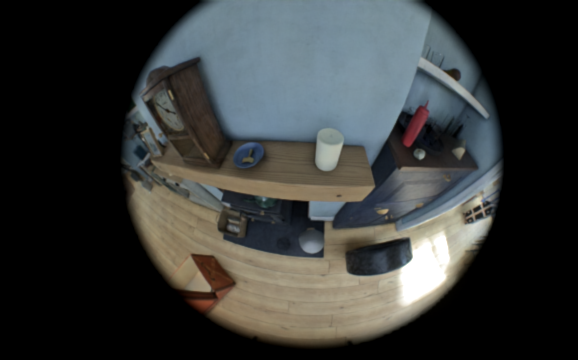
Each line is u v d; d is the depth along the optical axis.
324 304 0.703
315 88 0.313
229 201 0.789
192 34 0.125
